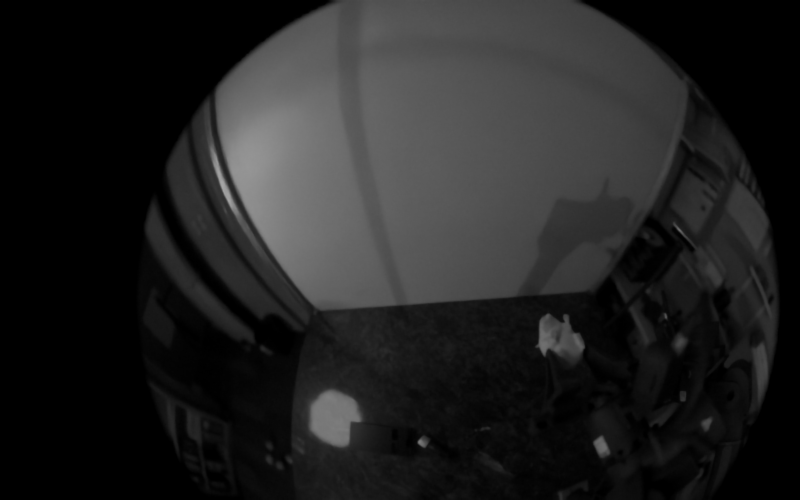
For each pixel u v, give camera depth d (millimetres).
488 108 219
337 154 247
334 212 343
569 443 390
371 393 474
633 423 98
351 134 224
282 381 1048
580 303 668
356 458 360
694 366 109
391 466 361
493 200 375
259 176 211
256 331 987
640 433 89
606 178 315
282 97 106
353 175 289
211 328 1118
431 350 559
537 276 596
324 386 469
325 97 149
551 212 403
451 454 392
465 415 454
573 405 147
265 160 192
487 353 557
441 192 351
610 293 1032
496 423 440
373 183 313
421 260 496
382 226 397
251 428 736
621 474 76
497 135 262
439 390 492
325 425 401
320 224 357
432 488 333
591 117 205
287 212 306
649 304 635
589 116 204
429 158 291
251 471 485
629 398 121
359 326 594
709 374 77
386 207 361
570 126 232
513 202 381
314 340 553
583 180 328
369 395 471
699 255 409
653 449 67
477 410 462
